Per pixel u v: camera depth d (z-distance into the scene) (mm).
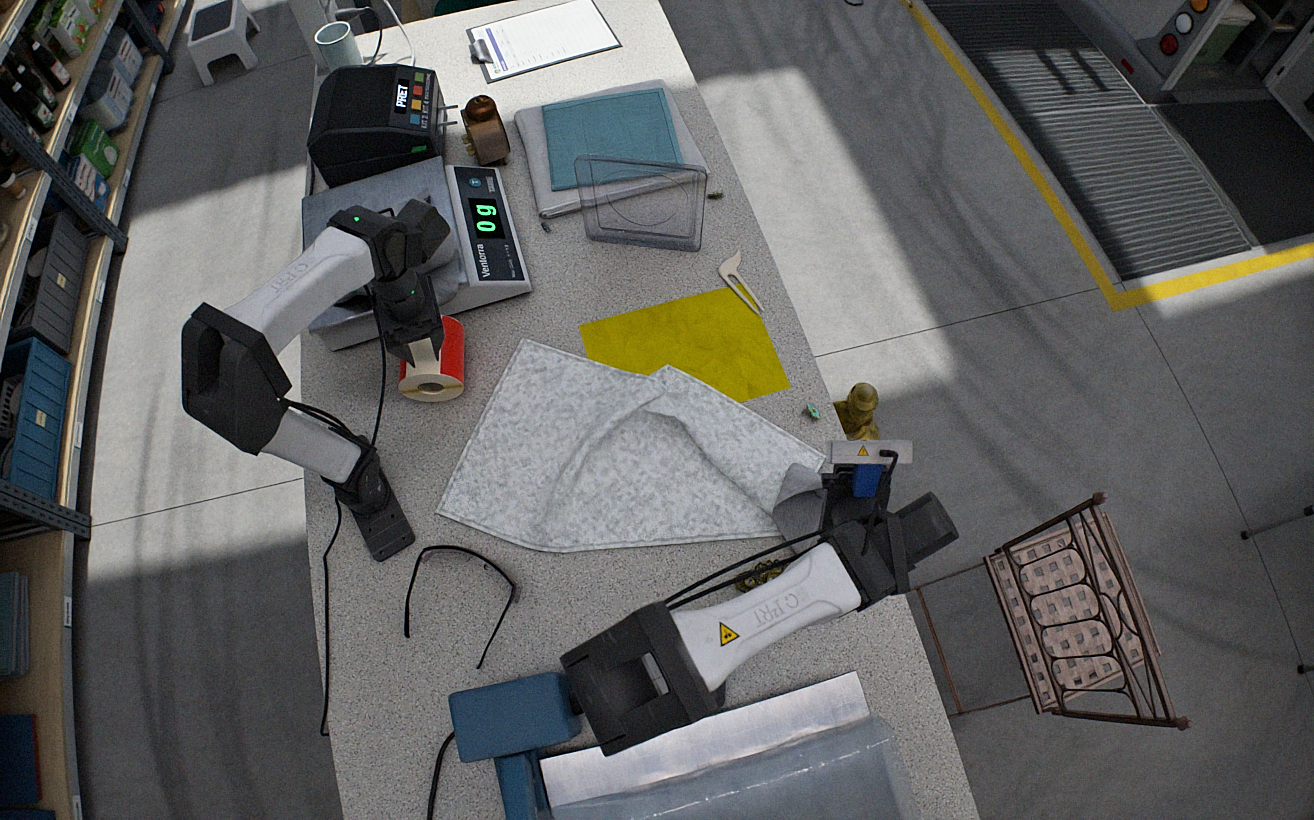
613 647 488
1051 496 1905
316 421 1018
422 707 836
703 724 763
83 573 1716
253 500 1854
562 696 738
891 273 2253
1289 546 1813
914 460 1955
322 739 1567
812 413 1022
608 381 1053
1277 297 2280
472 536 945
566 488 952
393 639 875
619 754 745
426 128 1149
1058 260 2305
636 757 744
